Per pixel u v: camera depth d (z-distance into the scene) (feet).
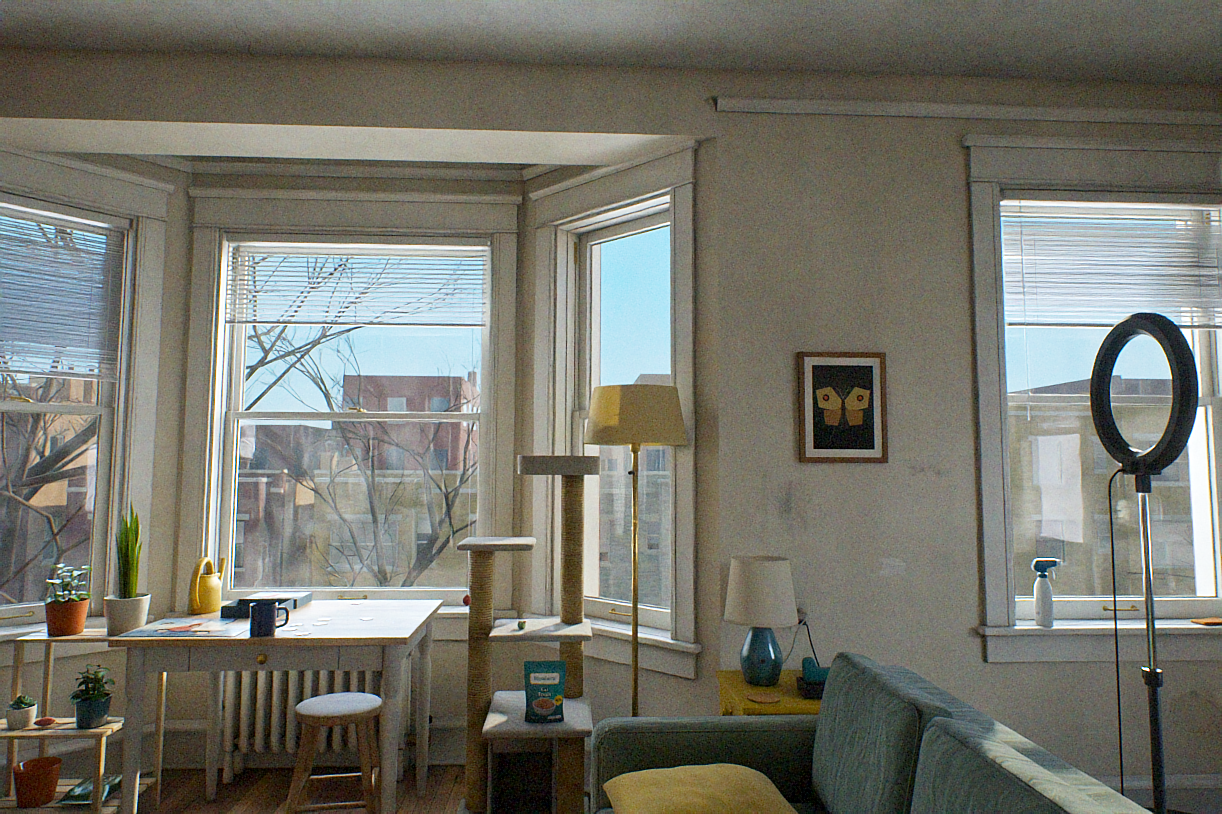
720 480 9.081
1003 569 9.102
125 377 10.733
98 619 10.378
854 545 9.100
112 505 10.705
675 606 9.297
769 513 9.079
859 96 9.560
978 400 9.265
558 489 10.959
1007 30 8.634
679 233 9.628
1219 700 9.174
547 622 9.554
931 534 9.158
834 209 9.424
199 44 8.994
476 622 9.371
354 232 11.573
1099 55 9.146
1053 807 3.652
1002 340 9.331
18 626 9.903
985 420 9.238
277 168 11.522
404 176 11.649
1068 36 8.748
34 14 8.411
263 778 10.455
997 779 4.047
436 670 11.116
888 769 5.182
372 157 10.107
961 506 9.205
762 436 9.150
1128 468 5.997
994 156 9.518
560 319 11.164
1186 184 9.590
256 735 10.322
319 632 8.263
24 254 10.038
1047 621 9.002
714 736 6.695
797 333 9.274
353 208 11.535
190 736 10.833
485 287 11.730
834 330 9.300
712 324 9.287
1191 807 9.014
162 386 11.074
